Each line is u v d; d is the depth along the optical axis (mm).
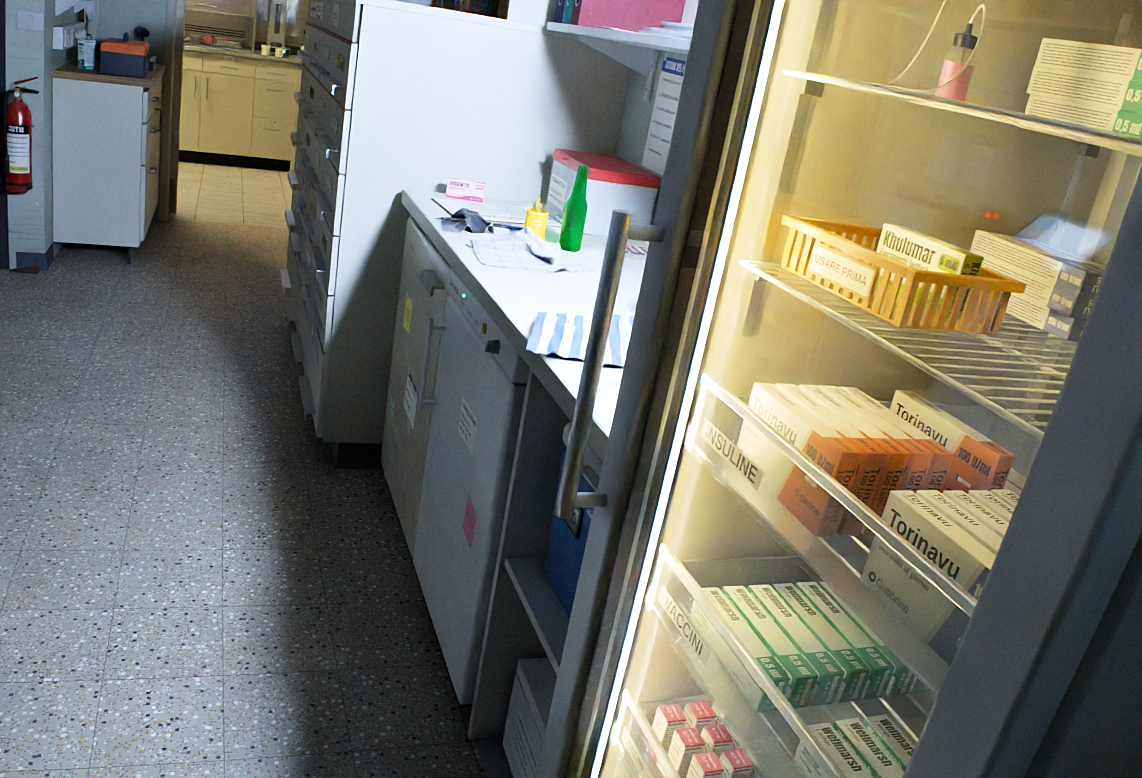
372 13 2360
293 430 3075
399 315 2597
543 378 1402
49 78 3978
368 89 2436
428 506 2179
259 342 3776
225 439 2930
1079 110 899
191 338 3691
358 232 2586
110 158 4249
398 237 2627
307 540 2471
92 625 1992
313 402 2926
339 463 2871
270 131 7235
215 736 1761
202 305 4083
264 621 2120
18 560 2153
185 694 1852
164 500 2527
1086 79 889
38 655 1869
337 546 2470
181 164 7066
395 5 2369
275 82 7095
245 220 5686
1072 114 908
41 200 4045
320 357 2782
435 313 2173
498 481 1680
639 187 2340
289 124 7258
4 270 4086
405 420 2468
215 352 3595
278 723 1826
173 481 2631
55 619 1985
